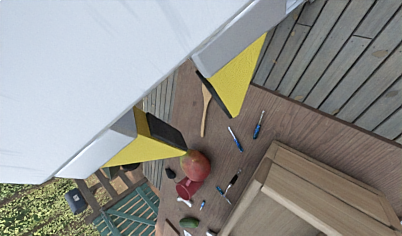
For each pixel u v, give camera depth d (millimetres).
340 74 791
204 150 547
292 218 380
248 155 434
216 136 486
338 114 852
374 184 280
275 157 293
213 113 461
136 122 56
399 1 611
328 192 243
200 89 460
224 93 57
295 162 292
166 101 1797
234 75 52
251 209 459
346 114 831
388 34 655
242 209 274
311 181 256
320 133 306
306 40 828
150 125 61
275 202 395
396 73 677
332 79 817
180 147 75
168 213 987
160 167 2524
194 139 560
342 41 745
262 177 240
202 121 483
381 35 667
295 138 339
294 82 930
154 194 2901
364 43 705
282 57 923
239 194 513
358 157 281
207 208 670
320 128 303
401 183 258
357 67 745
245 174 466
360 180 292
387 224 211
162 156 72
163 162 2392
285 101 325
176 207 875
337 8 719
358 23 698
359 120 807
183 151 78
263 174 246
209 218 689
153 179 2898
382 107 739
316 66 839
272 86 1015
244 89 61
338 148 296
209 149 528
